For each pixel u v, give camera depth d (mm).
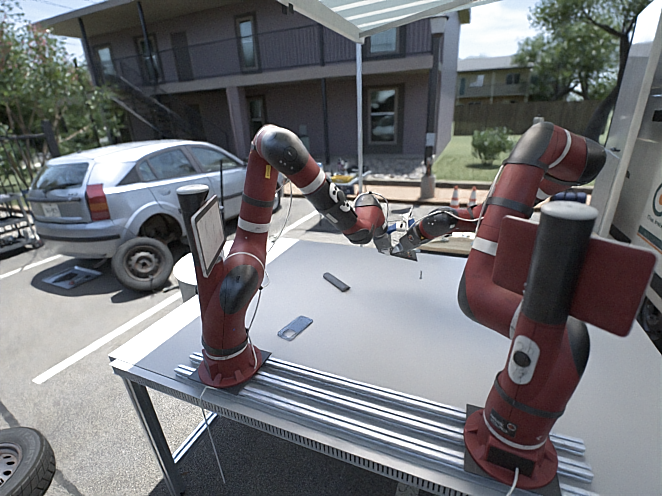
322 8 1754
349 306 1454
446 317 1344
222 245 1005
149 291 3554
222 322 931
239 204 5156
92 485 1642
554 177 842
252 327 1340
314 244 2163
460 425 881
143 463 1747
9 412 2089
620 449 791
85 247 3458
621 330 538
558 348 618
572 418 880
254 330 1321
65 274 3903
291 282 1687
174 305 3261
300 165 863
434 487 760
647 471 737
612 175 2373
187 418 2009
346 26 2087
